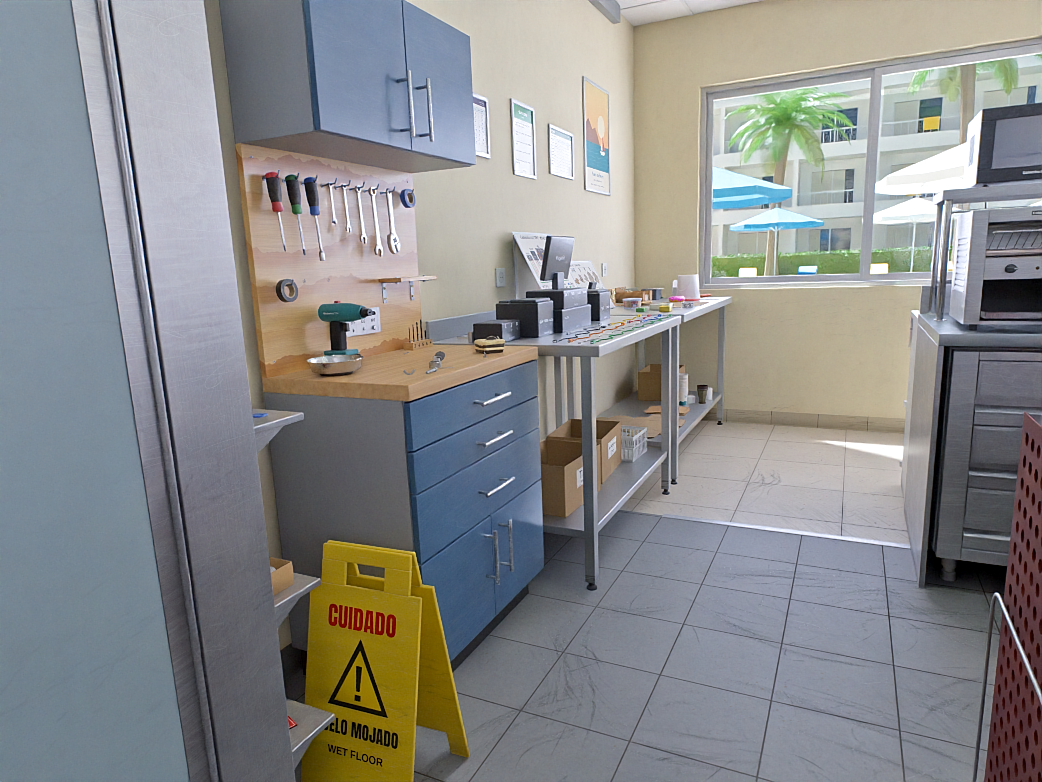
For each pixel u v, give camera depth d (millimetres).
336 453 1753
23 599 648
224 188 818
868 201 4273
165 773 797
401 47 1845
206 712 834
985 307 2314
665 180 4733
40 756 669
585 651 2068
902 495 3272
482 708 1820
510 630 2204
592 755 1630
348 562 1500
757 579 2483
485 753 1652
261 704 913
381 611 1425
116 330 717
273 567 1135
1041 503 947
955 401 2217
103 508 714
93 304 694
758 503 3244
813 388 4565
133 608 750
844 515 3053
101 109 690
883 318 4303
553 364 3673
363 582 1510
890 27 3999
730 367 4780
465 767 1608
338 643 1464
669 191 4735
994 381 2163
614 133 4390
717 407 4775
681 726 1719
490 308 2999
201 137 786
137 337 737
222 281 822
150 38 724
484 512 1991
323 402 1740
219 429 829
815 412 4589
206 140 792
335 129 1629
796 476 3615
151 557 767
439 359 1941
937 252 2780
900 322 4266
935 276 2798
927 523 2318
